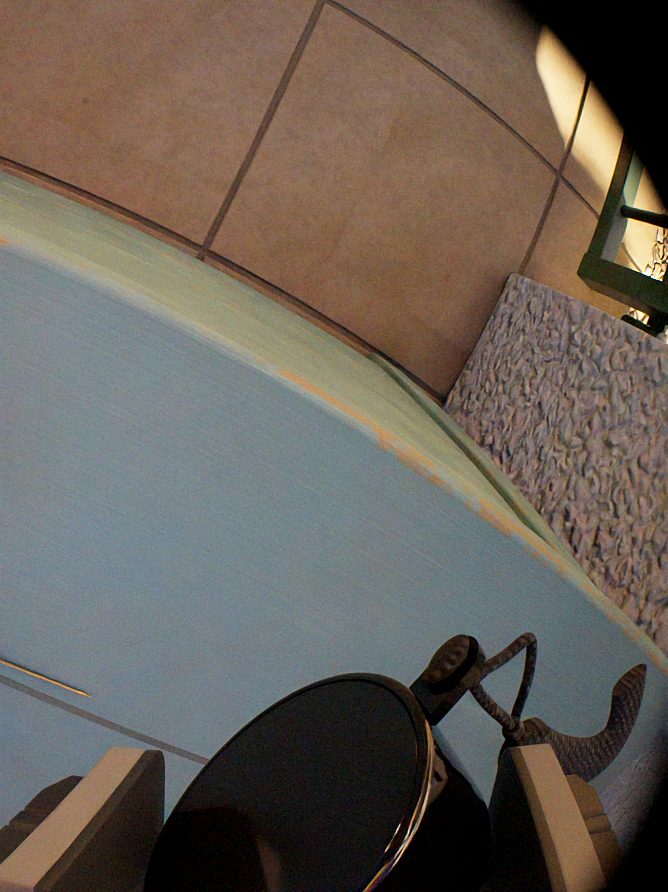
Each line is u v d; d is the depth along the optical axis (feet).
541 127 1.415
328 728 0.240
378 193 1.774
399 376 1.766
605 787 0.610
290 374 0.508
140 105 1.844
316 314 2.037
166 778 0.733
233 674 0.643
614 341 1.103
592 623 0.513
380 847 0.167
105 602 0.635
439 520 0.519
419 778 0.175
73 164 1.989
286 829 0.214
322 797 0.211
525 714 0.587
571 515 1.172
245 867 0.215
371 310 1.968
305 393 0.504
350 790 0.201
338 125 1.704
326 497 0.538
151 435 0.550
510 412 1.579
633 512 0.931
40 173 2.035
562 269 1.643
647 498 0.889
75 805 0.236
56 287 0.511
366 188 1.779
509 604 0.534
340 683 0.255
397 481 0.514
